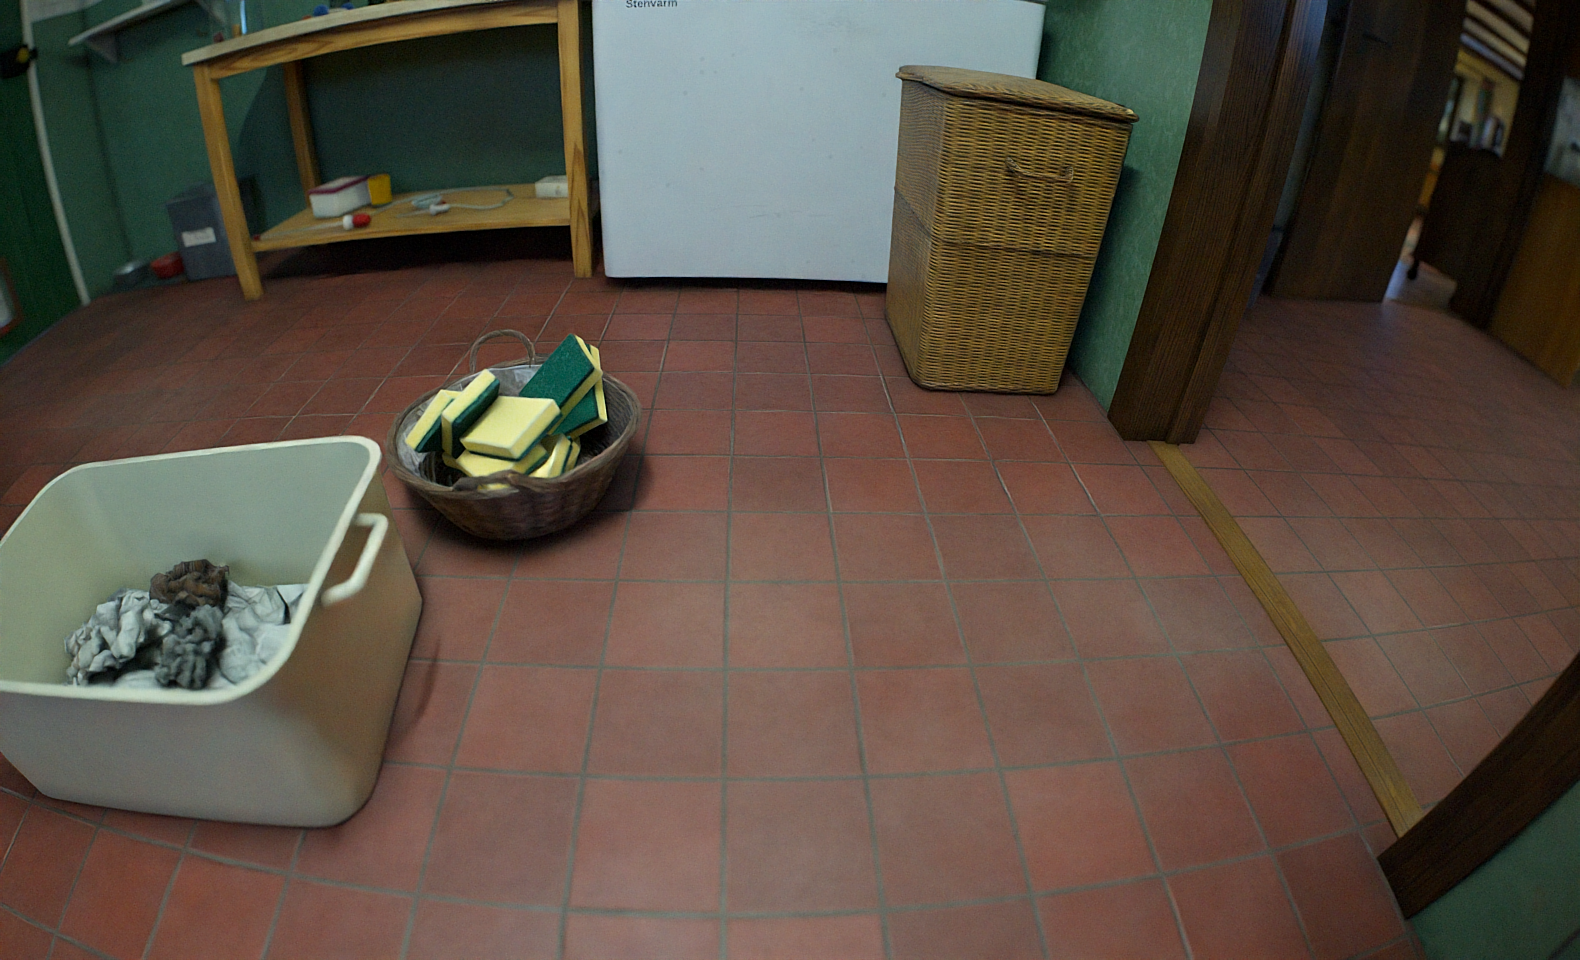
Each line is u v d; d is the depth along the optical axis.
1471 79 5.380
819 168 1.600
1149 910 0.609
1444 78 1.780
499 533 0.979
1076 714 0.809
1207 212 1.032
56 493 0.677
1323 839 0.655
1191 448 1.319
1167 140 1.100
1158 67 1.089
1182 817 0.693
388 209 1.932
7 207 1.372
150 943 0.473
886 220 1.688
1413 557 1.078
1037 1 1.365
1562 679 0.414
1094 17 1.293
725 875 0.640
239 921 0.523
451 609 0.888
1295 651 0.886
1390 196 2.079
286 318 1.651
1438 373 1.900
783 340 1.571
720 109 1.499
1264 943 0.567
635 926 0.592
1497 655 0.874
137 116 1.749
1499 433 1.586
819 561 1.005
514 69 1.918
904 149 1.421
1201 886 0.625
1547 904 0.377
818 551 1.022
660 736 0.764
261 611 0.789
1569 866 0.364
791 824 0.689
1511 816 0.447
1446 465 1.379
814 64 1.444
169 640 0.677
